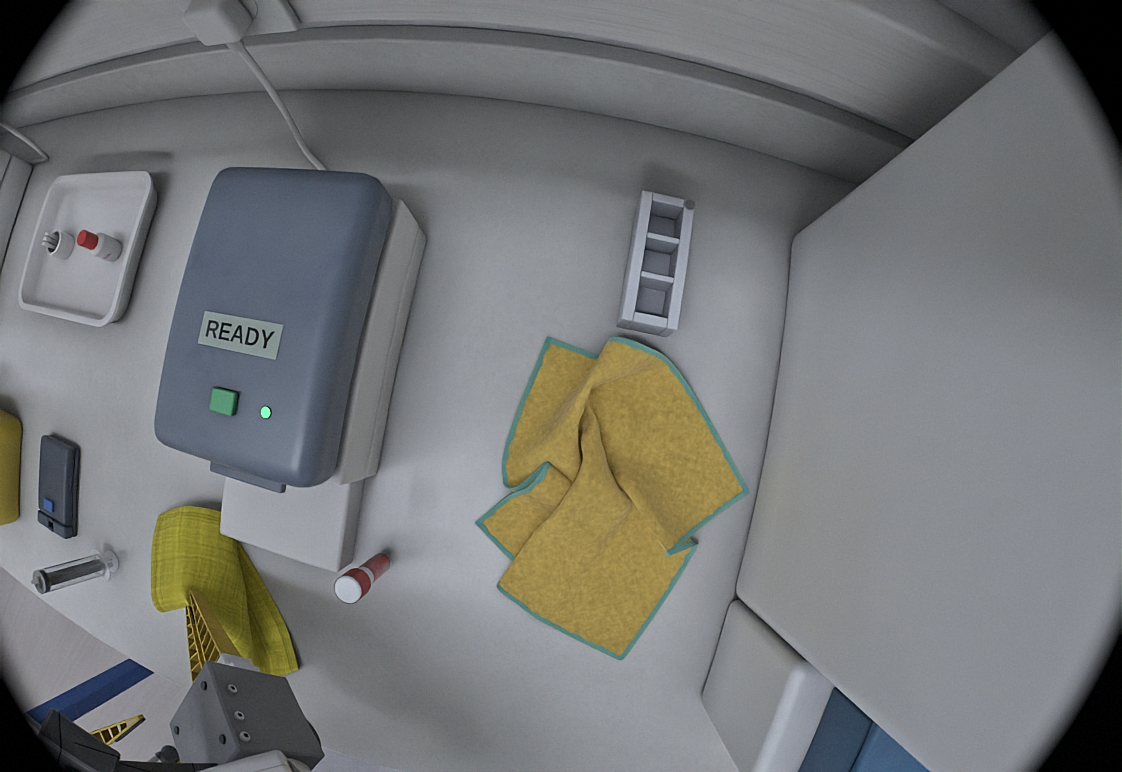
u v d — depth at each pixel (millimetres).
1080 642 86
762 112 360
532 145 422
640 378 406
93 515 403
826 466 295
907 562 194
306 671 396
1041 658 100
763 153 422
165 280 417
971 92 211
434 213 419
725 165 421
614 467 400
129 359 413
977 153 170
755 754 267
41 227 397
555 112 424
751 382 410
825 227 343
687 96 367
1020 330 146
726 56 270
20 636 1254
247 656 366
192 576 345
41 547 400
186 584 337
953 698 134
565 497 377
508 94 413
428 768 391
